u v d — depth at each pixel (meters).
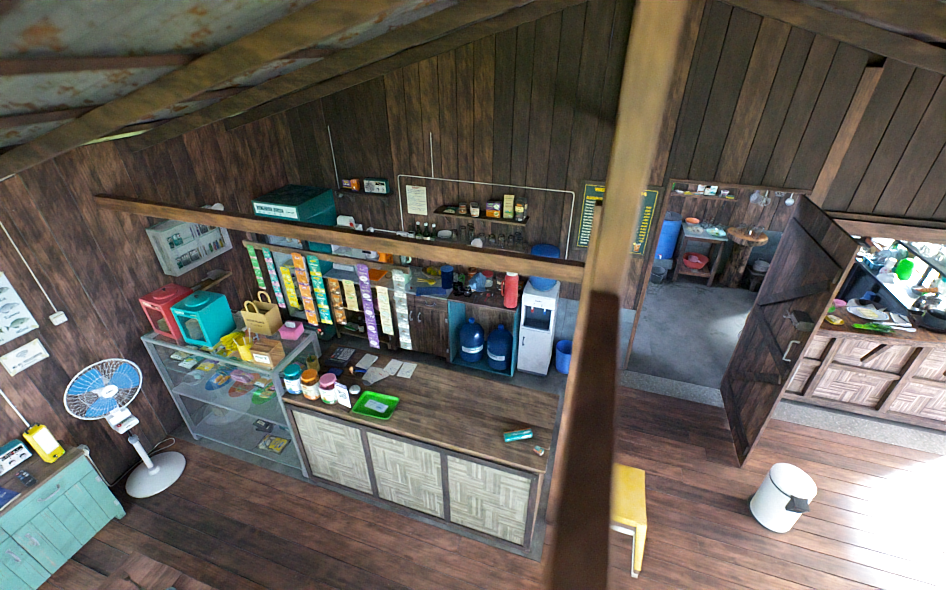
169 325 2.894
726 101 2.910
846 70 2.635
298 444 2.965
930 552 2.773
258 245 2.561
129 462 3.309
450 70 3.389
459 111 3.530
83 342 2.868
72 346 2.810
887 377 3.548
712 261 5.997
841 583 2.615
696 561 2.725
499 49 3.200
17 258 2.470
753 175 3.080
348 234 2.244
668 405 3.887
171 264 3.250
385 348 4.601
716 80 2.870
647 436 3.583
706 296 5.531
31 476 2.457
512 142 3.517
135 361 3.227
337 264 4.390
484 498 2.584
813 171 2.952
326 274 4.340
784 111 2.836
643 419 3.743
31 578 2.481
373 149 3.964
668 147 3.166
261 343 2.712
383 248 2.216
